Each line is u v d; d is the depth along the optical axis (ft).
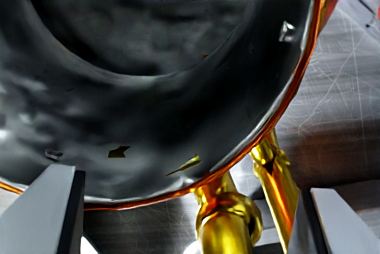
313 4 0.423
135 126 0.547
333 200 0.459
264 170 0.757
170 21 1.149
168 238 2.023
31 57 0.583
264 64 0.492
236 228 0.447
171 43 1.132
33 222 0.398
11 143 0.507
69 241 0.394
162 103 0.569
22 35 0.589
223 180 0.486
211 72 0.571
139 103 0.581
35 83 0.565
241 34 0.561
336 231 0.425
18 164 0.494
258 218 0.477
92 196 0.479
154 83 0.621
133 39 1.127
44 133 0.528
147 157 0.511
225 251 0.432
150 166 0.501
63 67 0.611
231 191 0.485
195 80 0.583
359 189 1.766
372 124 1.798
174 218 1.996
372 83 1.761
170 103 0.565
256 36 0.523
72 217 0.414
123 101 0.587
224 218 0.453
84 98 0.581
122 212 2.020
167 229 2.013
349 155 1.839
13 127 0.520
